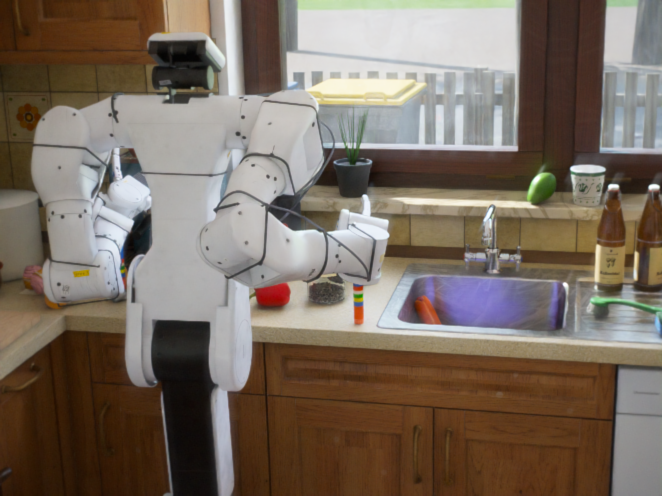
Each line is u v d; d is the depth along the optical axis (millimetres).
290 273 1765
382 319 2418
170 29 2579
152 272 2015
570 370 2301
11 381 2340
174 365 2023
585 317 2421
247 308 2088
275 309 2514
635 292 2577
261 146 1838
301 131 1839
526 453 2384
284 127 1841
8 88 3048
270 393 2482
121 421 2597
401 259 2885
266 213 1754
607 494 2362
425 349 2333
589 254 2799
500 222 2834
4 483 2327
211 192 2001
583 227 2788
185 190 1977
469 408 2379
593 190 2737
